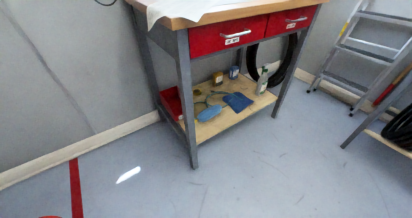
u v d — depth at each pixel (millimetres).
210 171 1063
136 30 887
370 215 894
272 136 1282
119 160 1108
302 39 971
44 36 725
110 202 917
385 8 1184
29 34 696
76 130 1042
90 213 876
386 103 908
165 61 1139
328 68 1551
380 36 1258
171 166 1084
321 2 808
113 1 739
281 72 1878
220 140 1246
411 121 1153
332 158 1146
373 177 1051
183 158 1129
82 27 781
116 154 1141
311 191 979
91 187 975
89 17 775
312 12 850
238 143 1228
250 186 996
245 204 922
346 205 927
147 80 1140
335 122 1404
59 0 691
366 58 1251
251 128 1339
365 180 1035
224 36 570
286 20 752
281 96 1264
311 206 919
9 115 808
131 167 1073
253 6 575
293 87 1782
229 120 1100
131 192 958
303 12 804
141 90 1156
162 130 1308
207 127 1052
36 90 814
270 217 876
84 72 889
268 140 1253
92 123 1078
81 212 879
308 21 876
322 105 1568
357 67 1443
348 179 1037
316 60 1698
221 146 1207
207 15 492
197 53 576
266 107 1532
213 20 514
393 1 1143
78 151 1119
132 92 1124
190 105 703
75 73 868
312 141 1252
